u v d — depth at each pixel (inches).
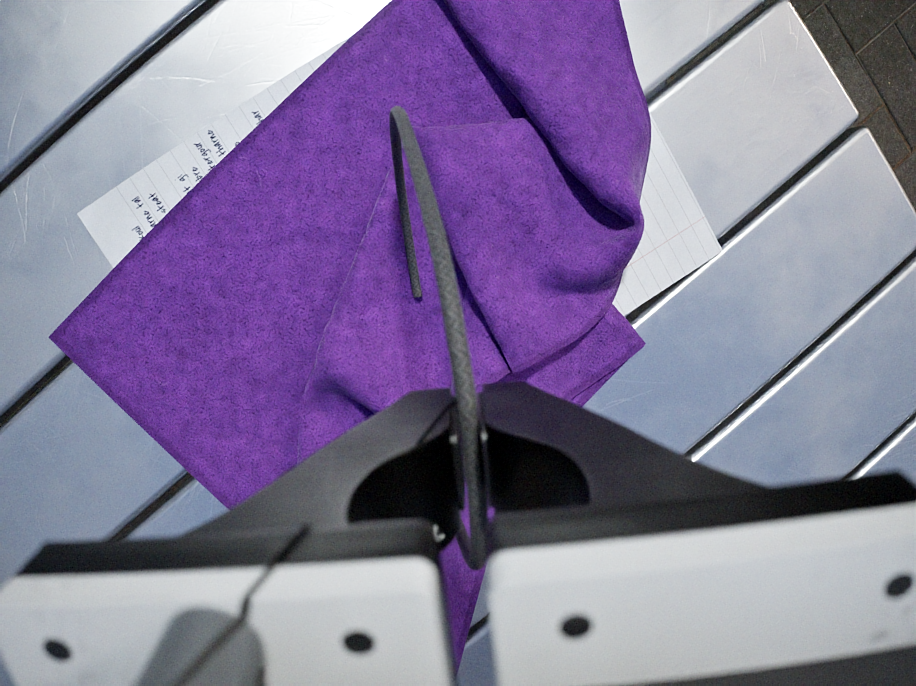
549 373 11.21
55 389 10.49
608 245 10.19
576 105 9.99
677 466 3.31
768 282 11.77
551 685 2.16
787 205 11.59
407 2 10.18
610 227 10.60
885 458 12.70
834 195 11.68
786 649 2.11
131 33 9.80
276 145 10.27
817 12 39.76
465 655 12.17
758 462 12.31
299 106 10.22
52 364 10.47
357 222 10.62
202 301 10.50
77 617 2.08
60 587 2.15
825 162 11.59
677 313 11.64
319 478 3.62
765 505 2.23
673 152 11.18
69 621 2.09
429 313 10.84
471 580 11.79
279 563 2.20
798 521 2.11
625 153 10.16
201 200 10.26
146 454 10.85
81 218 10.13
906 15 40.53
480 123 10.35
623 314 11.50
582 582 2.00
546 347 10.65
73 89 9.82
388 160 10.53
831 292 11.97
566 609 2.04
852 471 12.86
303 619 2.06
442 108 10.50
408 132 6.41
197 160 10.23
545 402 4.44
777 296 11.84
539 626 2.07
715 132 11.22
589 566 2.03
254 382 10.80
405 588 2.02
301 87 10.17
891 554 1.98
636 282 11.44
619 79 10.52
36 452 10.60
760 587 2.02
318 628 2.07
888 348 12.32
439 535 4.24
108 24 9.73
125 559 2.29
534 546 2.17
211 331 10.59
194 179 10.27
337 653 2.11
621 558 2.05
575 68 10.19
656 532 2.16
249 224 10.41
